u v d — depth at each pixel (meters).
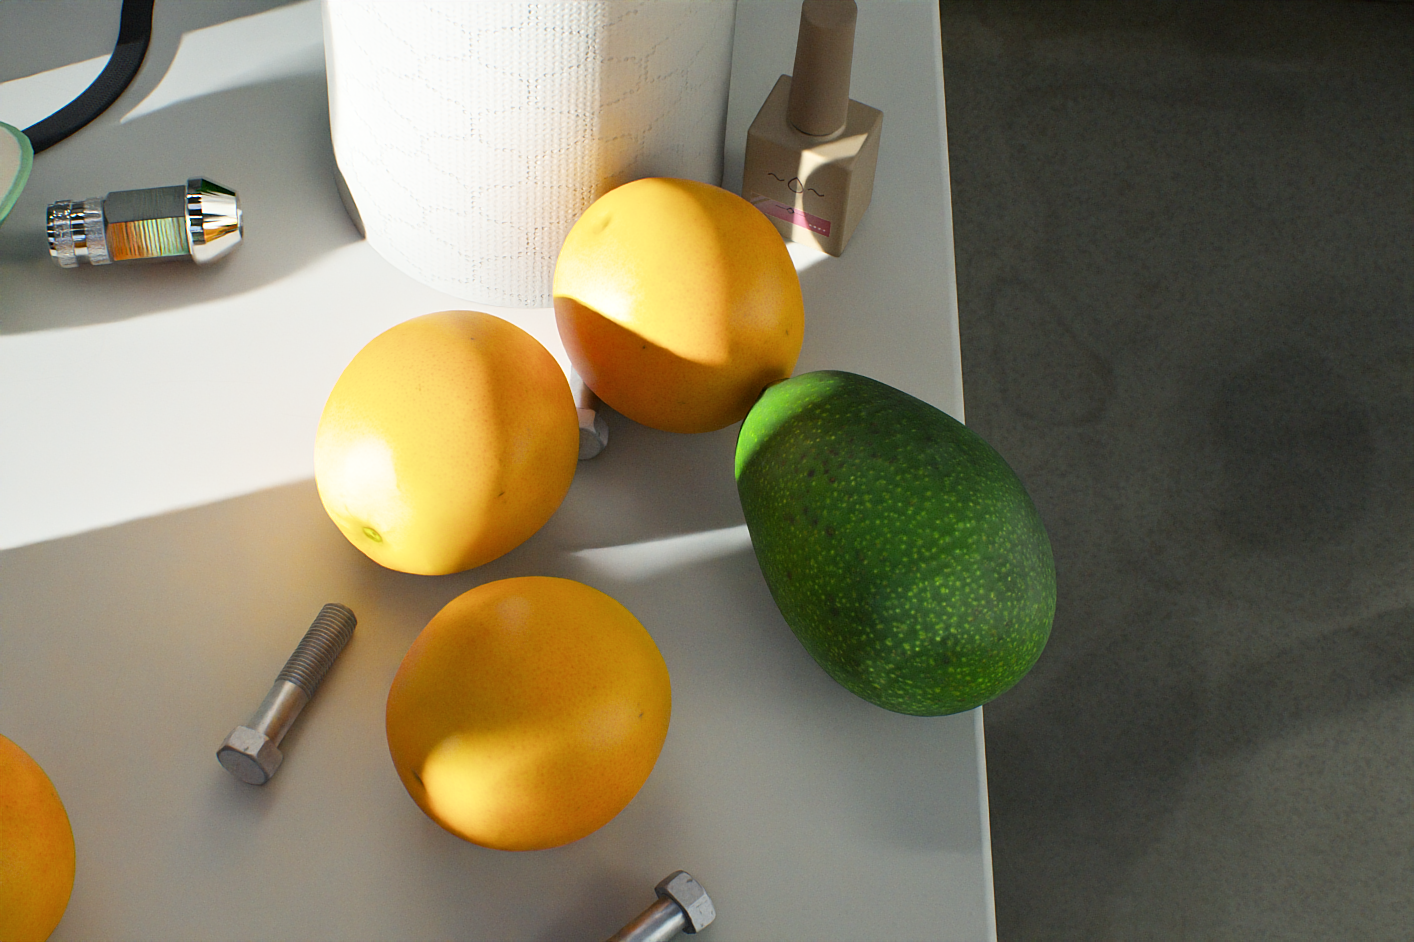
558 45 0.790
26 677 0.803
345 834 0.783
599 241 0.815
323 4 0.835
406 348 0.790
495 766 0.737
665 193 0.818
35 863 0.720
